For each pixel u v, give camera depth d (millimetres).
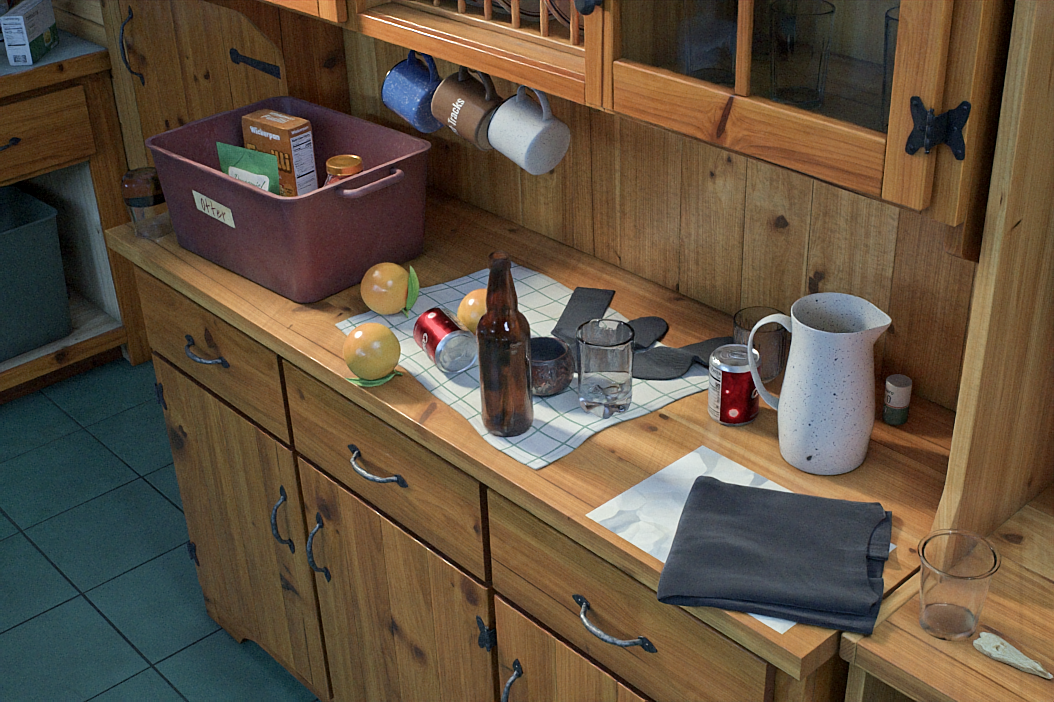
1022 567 1474
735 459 1677
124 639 2755
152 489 3219
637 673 1627
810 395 1589
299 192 2269
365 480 1981
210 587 2672
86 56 3280
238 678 2644
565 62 1674
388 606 2083
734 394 1714
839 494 1605
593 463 1679
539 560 1699
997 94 1253
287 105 2365
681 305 2038
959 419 1394
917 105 1241
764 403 1789
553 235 2252
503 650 1858
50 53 3312
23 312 3516
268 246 2059
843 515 1554
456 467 1774
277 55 2439
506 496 1673
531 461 1683
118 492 3212
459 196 2412
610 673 1682
